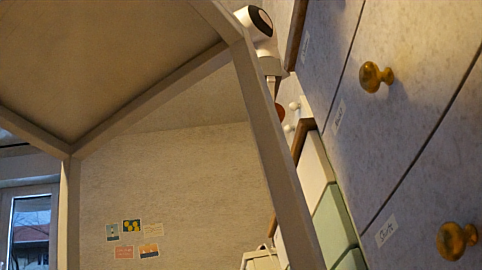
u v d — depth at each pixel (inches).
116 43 19.38
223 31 19.07
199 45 20.67
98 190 116.33
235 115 133.53
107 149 126.12
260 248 47.62
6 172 117.45
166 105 123.25
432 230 13.26
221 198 117.74
